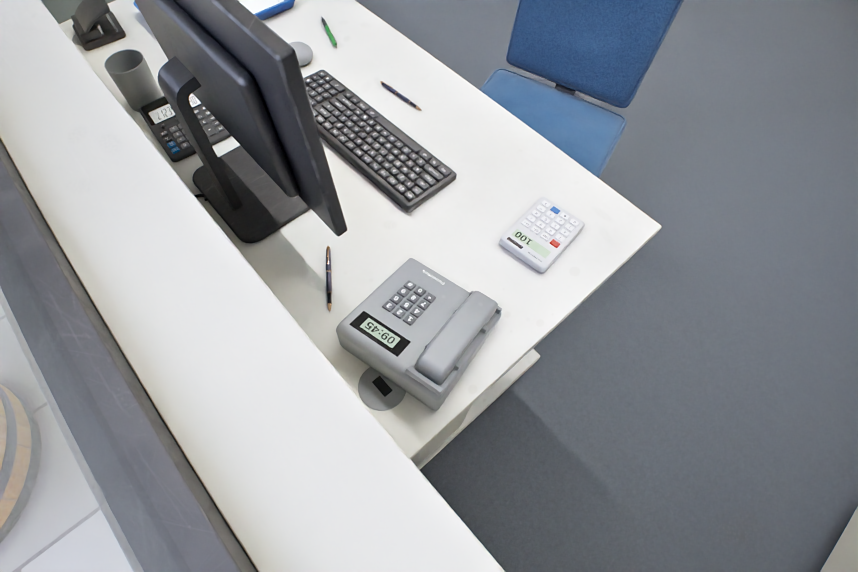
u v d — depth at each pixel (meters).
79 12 1.074
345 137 0.929
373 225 0.858
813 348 1.565
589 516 1.297
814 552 1.261
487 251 0.839
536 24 1.353
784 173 1.955
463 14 2.425
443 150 0.954
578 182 0.924
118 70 0.947
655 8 1.169
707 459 1.380
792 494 1.336
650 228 0.876
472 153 0.953
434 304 0.743
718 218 1.824
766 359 1.541
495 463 1.359
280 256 0.820
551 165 0.944
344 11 1.179
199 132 0.689
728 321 1.606
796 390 1.491
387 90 1.037
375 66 1.076
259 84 0.523
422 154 0.920
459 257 0.831
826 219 1.842
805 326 1.605
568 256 0.839
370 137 0.934
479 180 0.918
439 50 2.271
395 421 0.690
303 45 1.054
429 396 0.647
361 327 0.684
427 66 1.082
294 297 0.783
